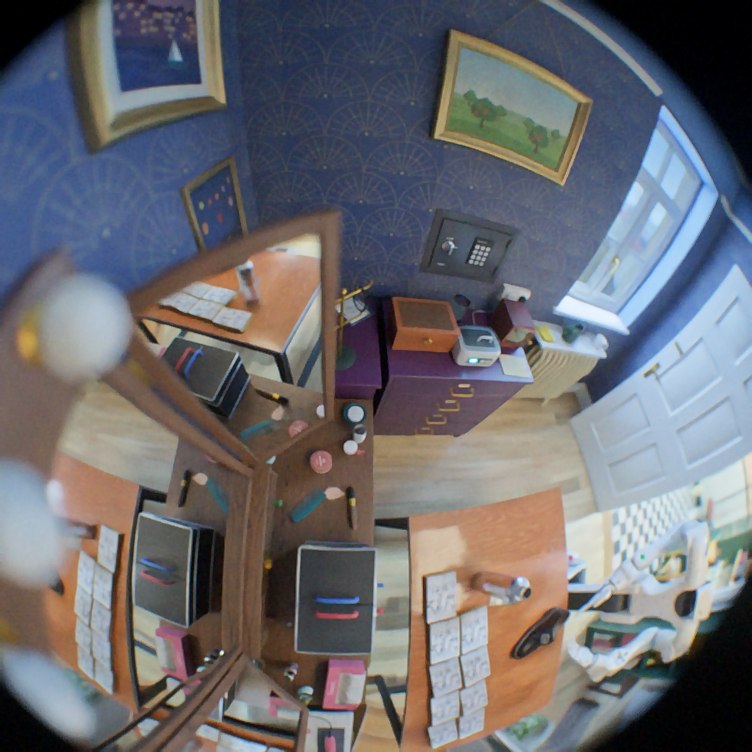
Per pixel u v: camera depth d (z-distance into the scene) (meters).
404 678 0.843
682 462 0.576
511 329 0.965
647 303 0.879
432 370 1.007
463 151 0.586
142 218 0.297
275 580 0.690
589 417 1.545
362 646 0.452
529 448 1.685
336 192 0.782
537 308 1.166
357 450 0.947
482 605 0.578
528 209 0.712
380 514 1.476
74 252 0.185
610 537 1.167
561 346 1.156
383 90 0.442
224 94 0.323
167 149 0.286
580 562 0.814
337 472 0.902
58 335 0.084
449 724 0.263
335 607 0.520
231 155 0.519
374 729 0.496
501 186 0.664
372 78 0.408
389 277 1.119
